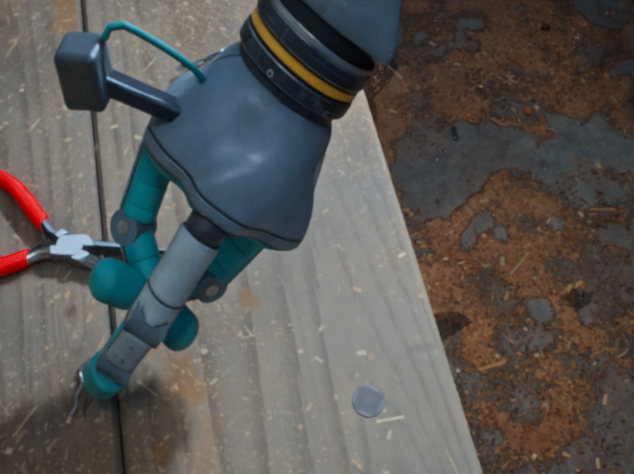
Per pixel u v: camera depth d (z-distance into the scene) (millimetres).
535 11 1912
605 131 1733
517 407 1430
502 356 1479
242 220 397
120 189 567
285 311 519
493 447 1395
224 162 394
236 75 398
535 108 1766
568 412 1425
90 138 592
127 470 471
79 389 491
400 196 1655
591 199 1647
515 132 1734
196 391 493
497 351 1484
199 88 400
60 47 364
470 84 1801
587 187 1662
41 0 661
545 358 1476
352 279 530
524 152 1707
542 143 1719
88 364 447
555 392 1444
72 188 568
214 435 479
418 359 502
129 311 414
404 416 484
